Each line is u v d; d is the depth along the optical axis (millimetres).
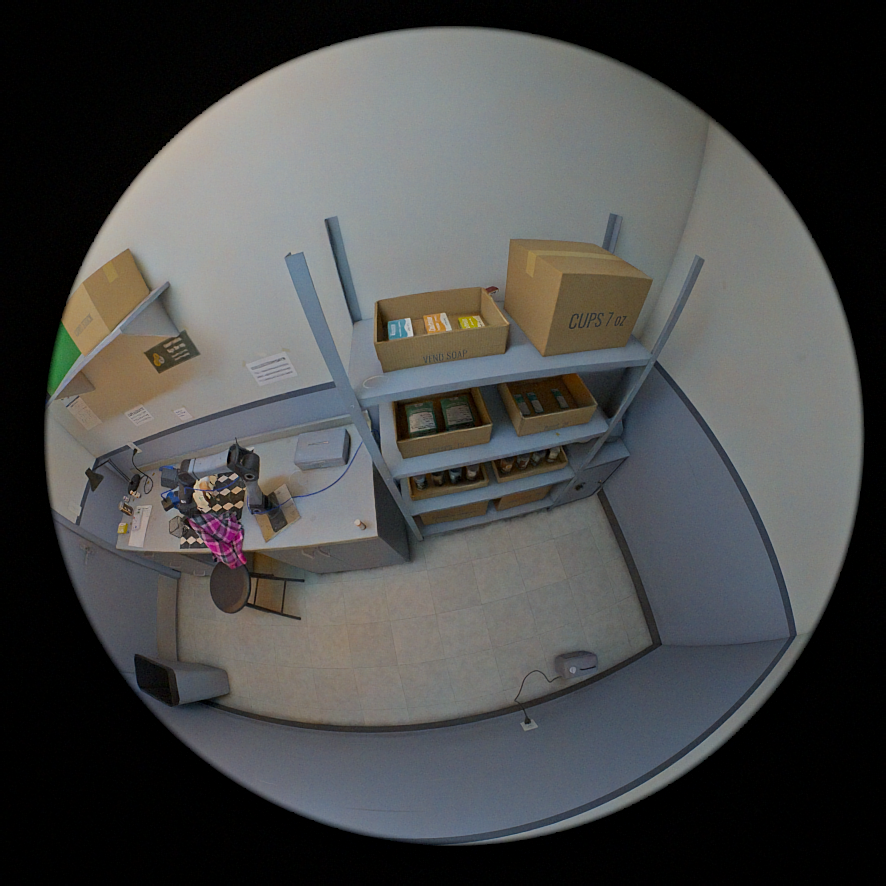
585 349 753
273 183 443
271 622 1405
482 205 650
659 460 1266
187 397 894
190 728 429
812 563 338
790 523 480
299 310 798
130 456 1001
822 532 322
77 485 644
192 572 1351
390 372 715
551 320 640
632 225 719
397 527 1547
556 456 1449
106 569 729
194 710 652
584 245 708
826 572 260
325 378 1067
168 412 907
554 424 1075
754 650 457
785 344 455
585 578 1598
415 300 801
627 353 765
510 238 754
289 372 988
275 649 1290
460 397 1136
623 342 765
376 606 1540
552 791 326
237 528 942
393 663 1319
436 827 225
